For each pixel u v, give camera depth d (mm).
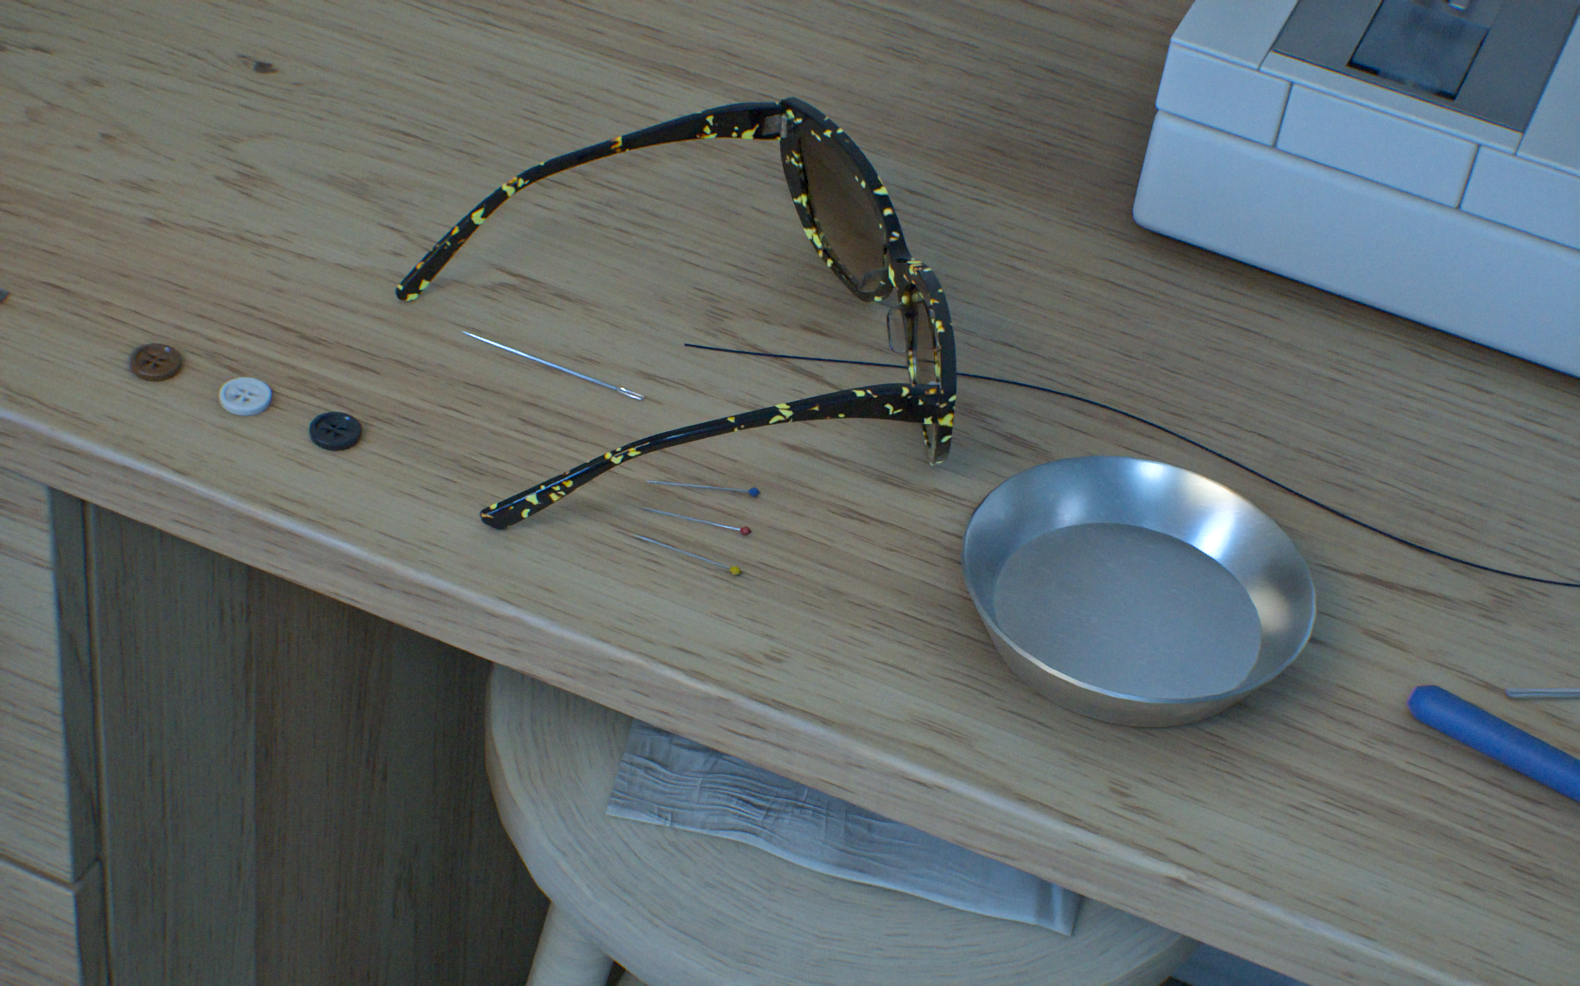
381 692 1275
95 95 996
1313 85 941
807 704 831
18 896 1070
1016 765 824
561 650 845
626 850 1179
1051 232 1002
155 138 983
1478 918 803
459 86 1024
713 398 921
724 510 885
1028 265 988
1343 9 975
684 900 1164
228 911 1198
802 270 972
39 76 1000
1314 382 961
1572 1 995
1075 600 865
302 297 933
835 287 968
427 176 985
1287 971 808
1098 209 1015
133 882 1097
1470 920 802
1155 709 822
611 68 1042
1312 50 955
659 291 956
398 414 899
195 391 896
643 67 1044
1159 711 824
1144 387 949
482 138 1004
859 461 908
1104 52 1085
